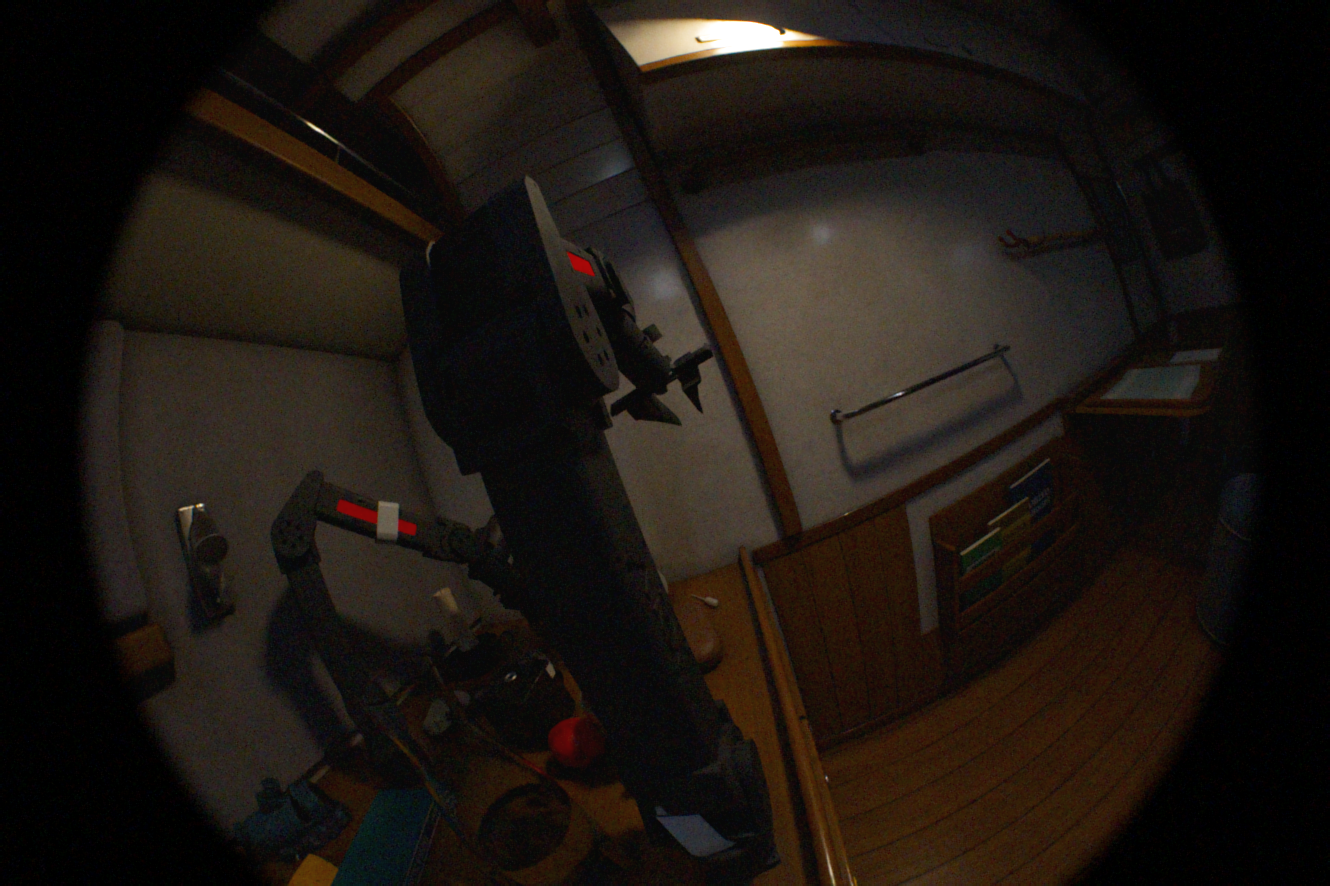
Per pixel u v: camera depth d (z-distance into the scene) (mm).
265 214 204
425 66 313
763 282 647
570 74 478
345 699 221
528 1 263
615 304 362
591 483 132
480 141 546
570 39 399
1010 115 400
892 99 462
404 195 642
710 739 136
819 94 467
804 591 689
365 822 131
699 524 701
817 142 536
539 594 133
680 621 478
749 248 643
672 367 447
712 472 690
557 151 604
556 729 275
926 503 650
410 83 336
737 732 174
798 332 650
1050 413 579
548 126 564
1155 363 328
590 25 371
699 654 388
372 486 583
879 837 365
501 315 129
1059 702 358
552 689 357
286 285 323
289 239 276
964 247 580
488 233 135
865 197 601
